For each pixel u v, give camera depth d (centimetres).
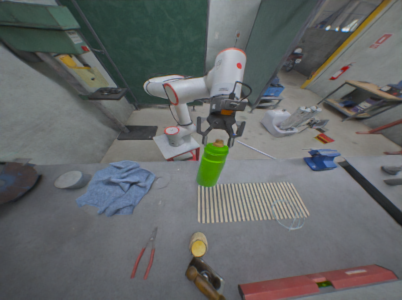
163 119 219.0
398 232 53.9
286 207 57.5
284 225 52.4
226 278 40.3
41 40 71.0
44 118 94.2
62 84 107.4
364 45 260.7
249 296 35.2
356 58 273.9
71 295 35.6
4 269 38.0
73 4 104.8
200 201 56.4
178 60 149.8
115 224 48.1
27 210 49.1
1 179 44.1
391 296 39.1
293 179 68.7
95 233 45.7
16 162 47.9
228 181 64.8
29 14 60.3
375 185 70.1
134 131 183.9
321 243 48.9
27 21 62.5
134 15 111.0
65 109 109.6
